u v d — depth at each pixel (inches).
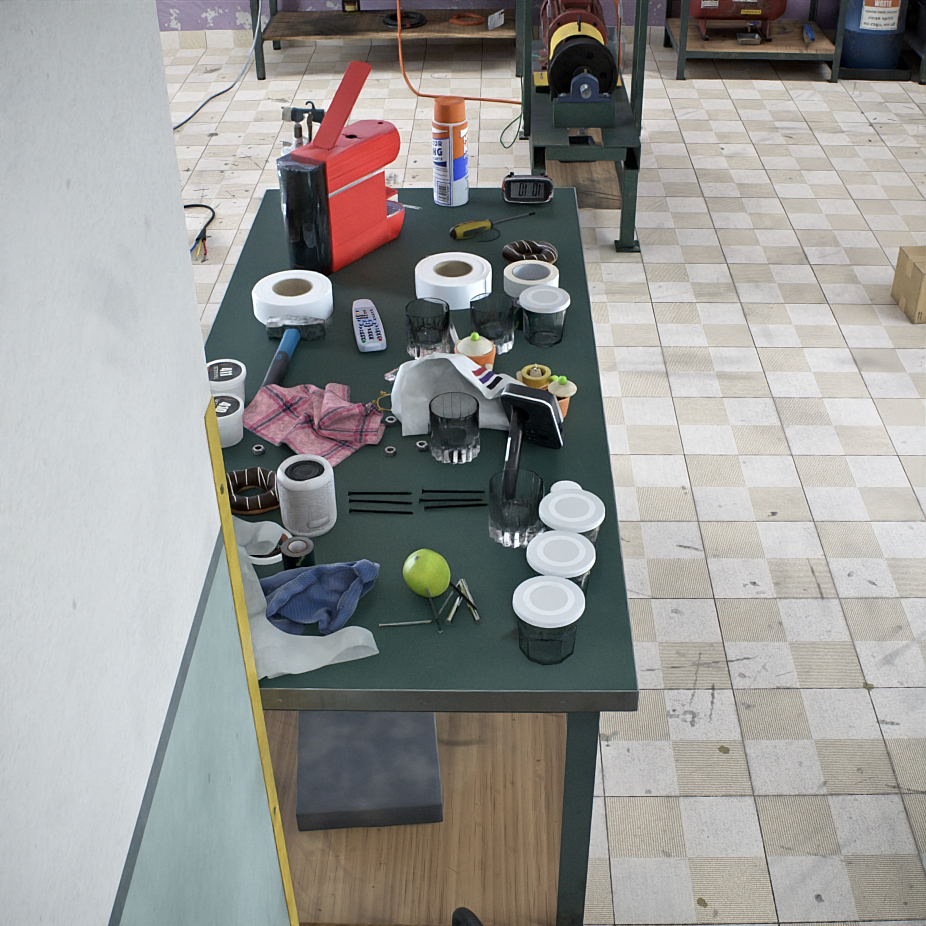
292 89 241.26
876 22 239.51
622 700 64.87
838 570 120.78
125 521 38.15
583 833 73.74
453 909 81.05
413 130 221.14
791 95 236.42
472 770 90.89
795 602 117.06
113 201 36.62
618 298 167.50
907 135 218.95
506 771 90.78
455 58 256.26
